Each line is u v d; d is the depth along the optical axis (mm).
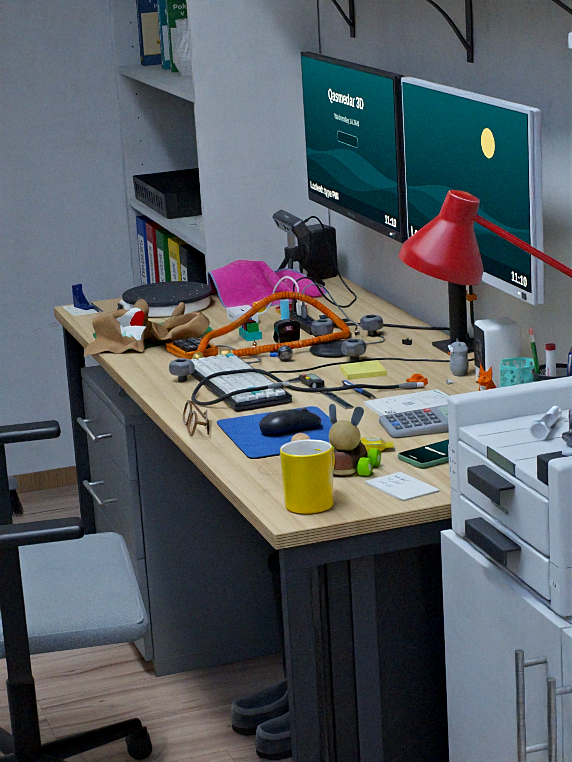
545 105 3205
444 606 2763
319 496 2763
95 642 3120
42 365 5106
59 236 5029
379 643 2855
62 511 5007
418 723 2916
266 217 4327
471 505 2625
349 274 4308
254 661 4011
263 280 4106
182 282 4153
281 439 3116
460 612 2704
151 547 3881
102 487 4126
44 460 5178
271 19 4209
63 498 5109
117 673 3993
